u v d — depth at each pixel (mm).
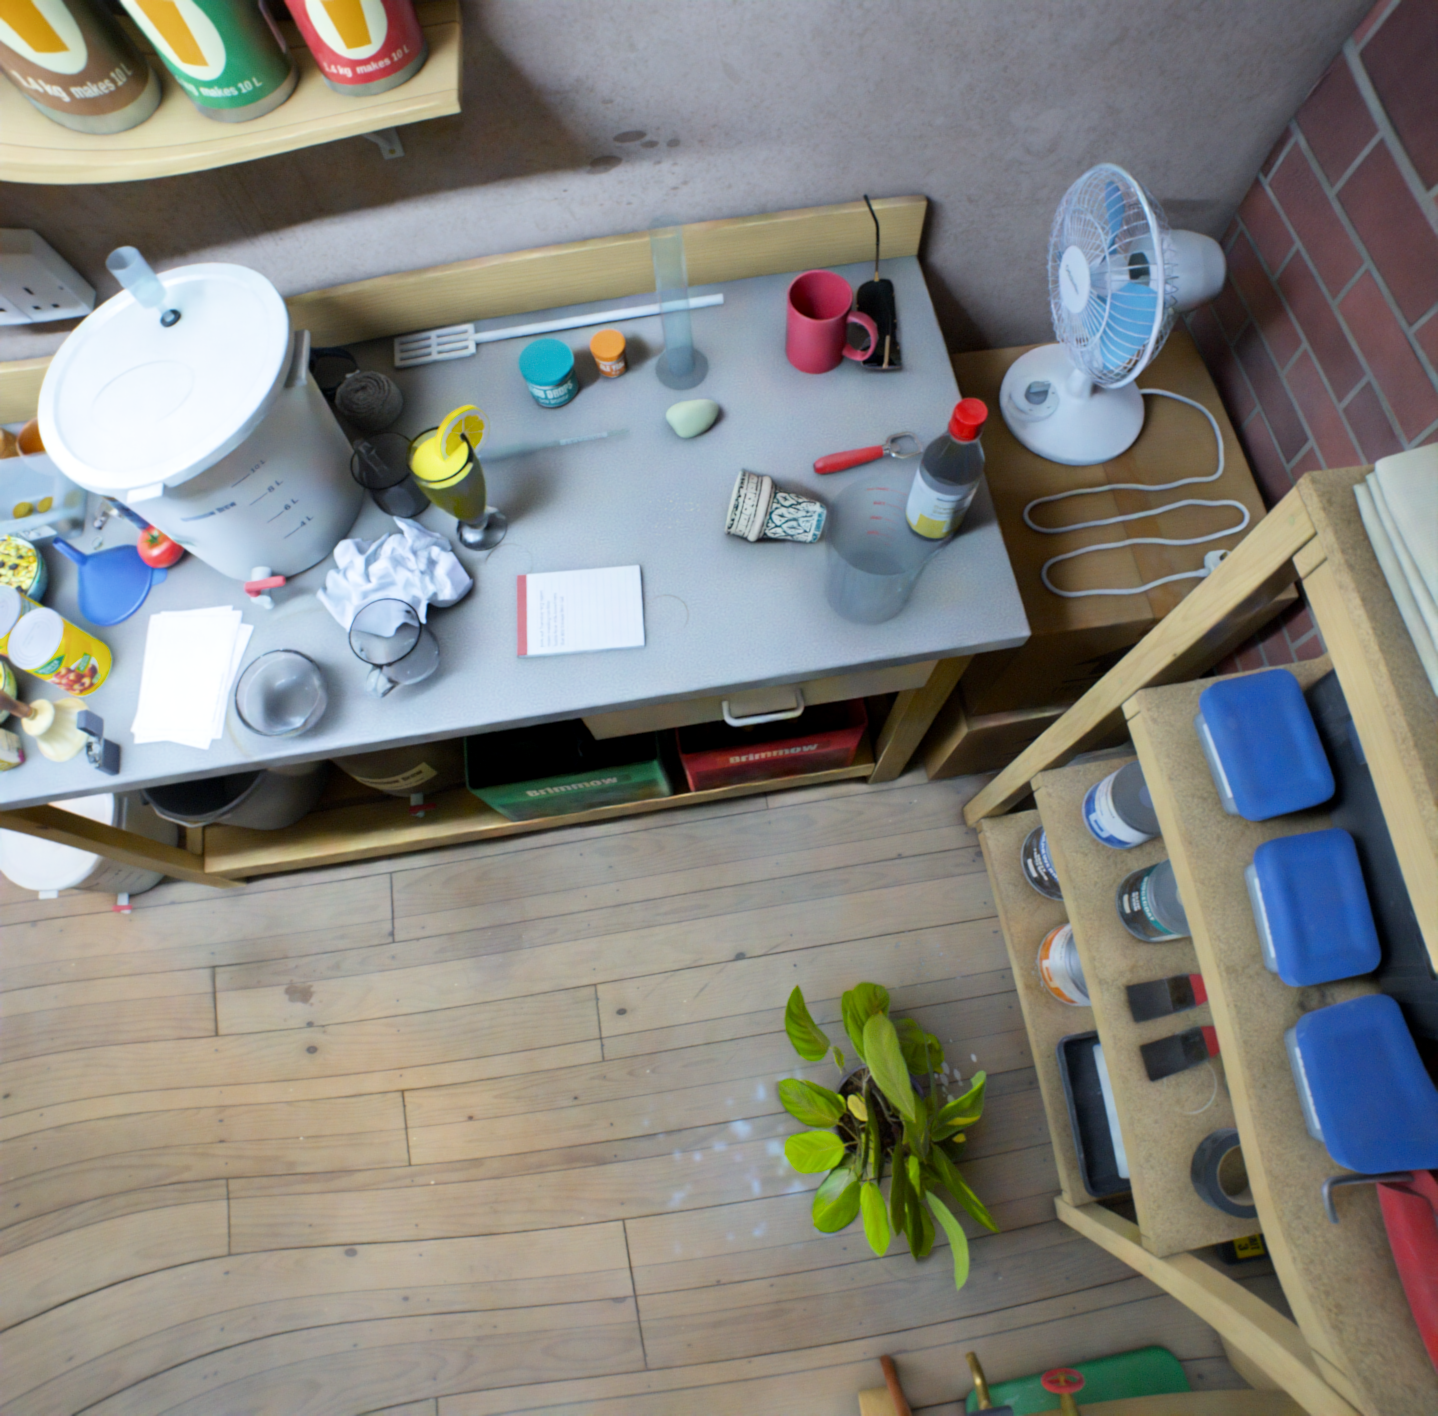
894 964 1744
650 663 1026
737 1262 1574
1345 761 895
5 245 938
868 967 1744
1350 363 1056
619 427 1136
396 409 1137
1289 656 1313
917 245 1197
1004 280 1312
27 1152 1659
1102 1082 1517
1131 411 1262
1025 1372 1487
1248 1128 868
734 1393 1492
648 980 1748
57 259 970
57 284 971
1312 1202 812
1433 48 925
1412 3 948
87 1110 1678
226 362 855
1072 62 960
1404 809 599
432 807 1619
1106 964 1259
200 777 1025
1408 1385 774
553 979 1753
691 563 1068
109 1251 1596
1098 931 1275
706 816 1853
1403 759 592
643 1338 1530
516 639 1041
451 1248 1590
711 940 1769
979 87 985
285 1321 1545
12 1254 1608
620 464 1117
